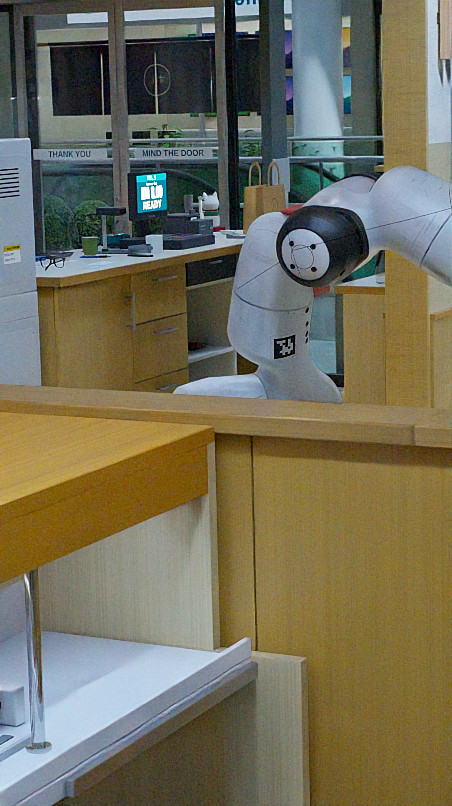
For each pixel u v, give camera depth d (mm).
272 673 2110
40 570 2232
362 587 2075
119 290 7875
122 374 7936
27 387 2327
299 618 2117
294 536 2103
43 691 1822
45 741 1830
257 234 2448
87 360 7673
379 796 2107
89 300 7661
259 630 2143
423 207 2303
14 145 7198
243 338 2507
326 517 2081
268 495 2109
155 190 8782
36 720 1819
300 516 2095
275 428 2076
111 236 8844
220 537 2147
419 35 6395
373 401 7318
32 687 1814
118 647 2163
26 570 1777
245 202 9263
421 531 2031
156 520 2147
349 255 2333
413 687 2066
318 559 2094
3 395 2269
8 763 1796
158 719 1924
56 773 1750
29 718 1924
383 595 2065
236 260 9697
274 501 2107
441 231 2295
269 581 2127
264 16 10509
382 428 2017
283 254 2361
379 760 2100
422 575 2039
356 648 2090
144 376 8107
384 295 7224
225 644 2167
